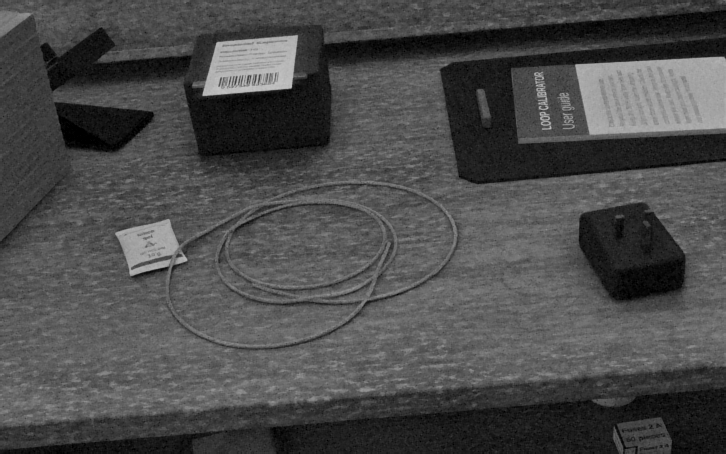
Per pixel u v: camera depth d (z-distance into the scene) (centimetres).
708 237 82.6
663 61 106.1
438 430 157.7
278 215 89.4
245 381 72.6
